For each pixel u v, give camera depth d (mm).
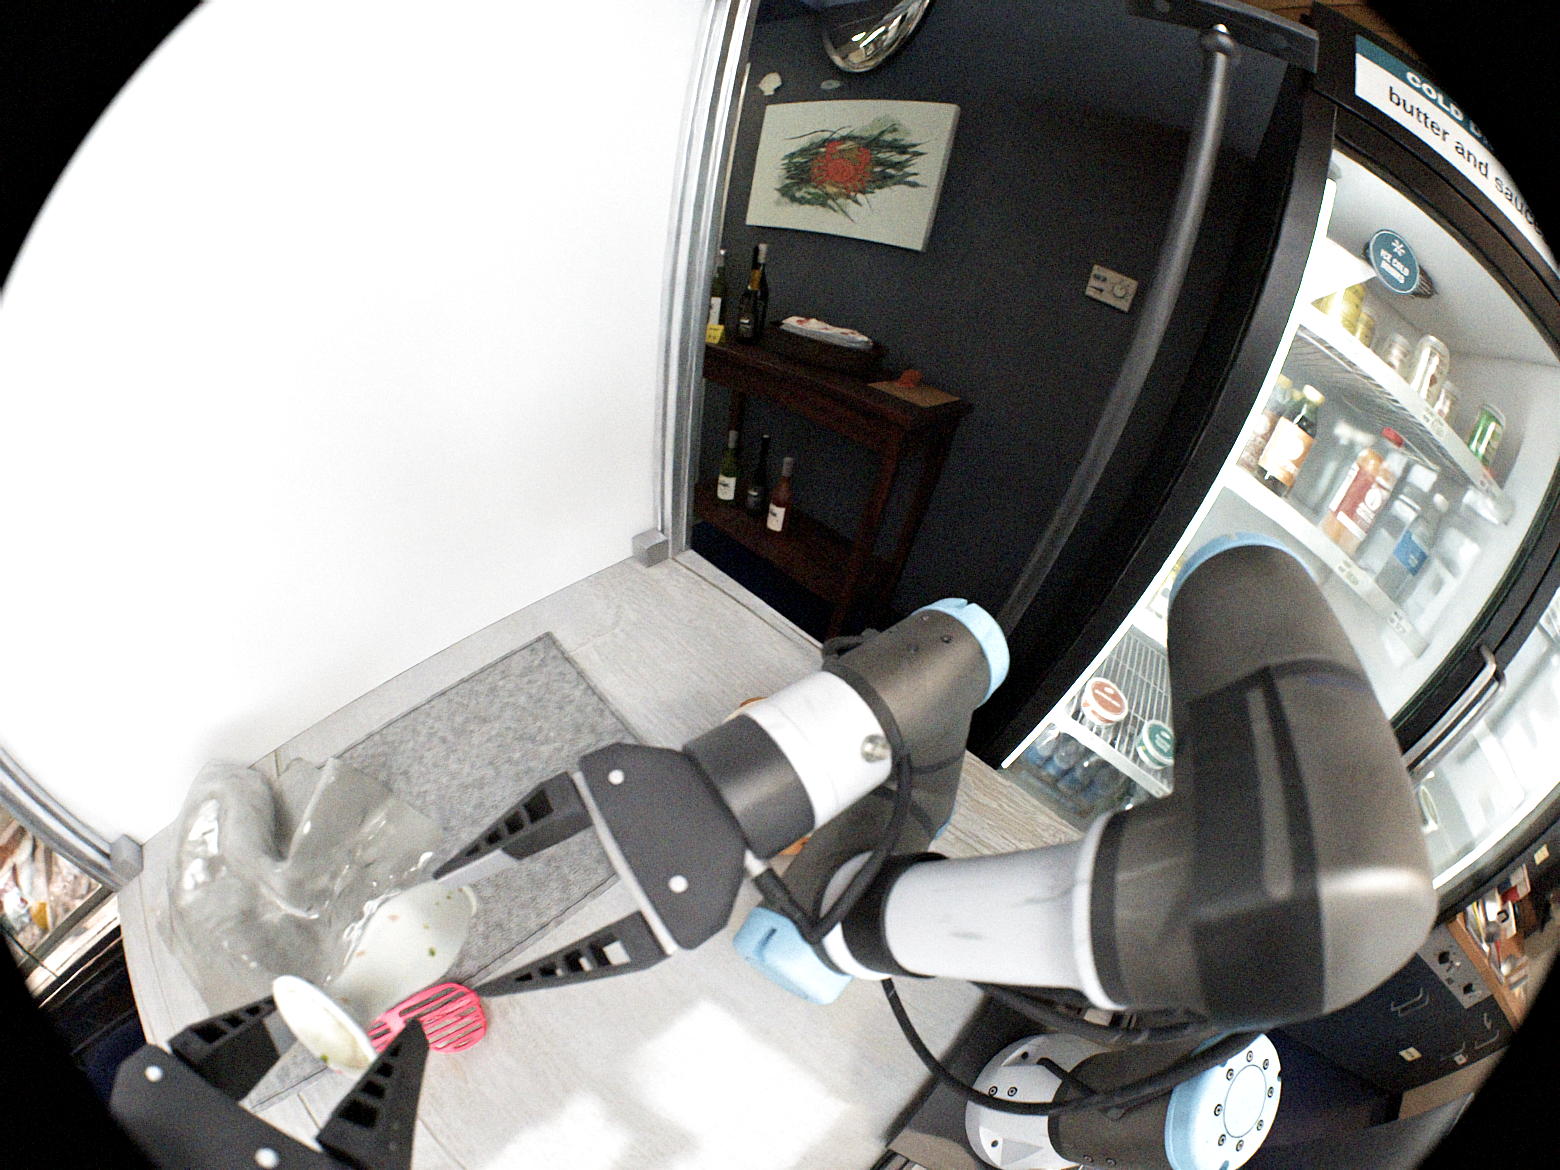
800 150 1102
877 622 1845
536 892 315
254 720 285
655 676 511
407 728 389
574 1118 186
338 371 239
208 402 151
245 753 280
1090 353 975
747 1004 284
